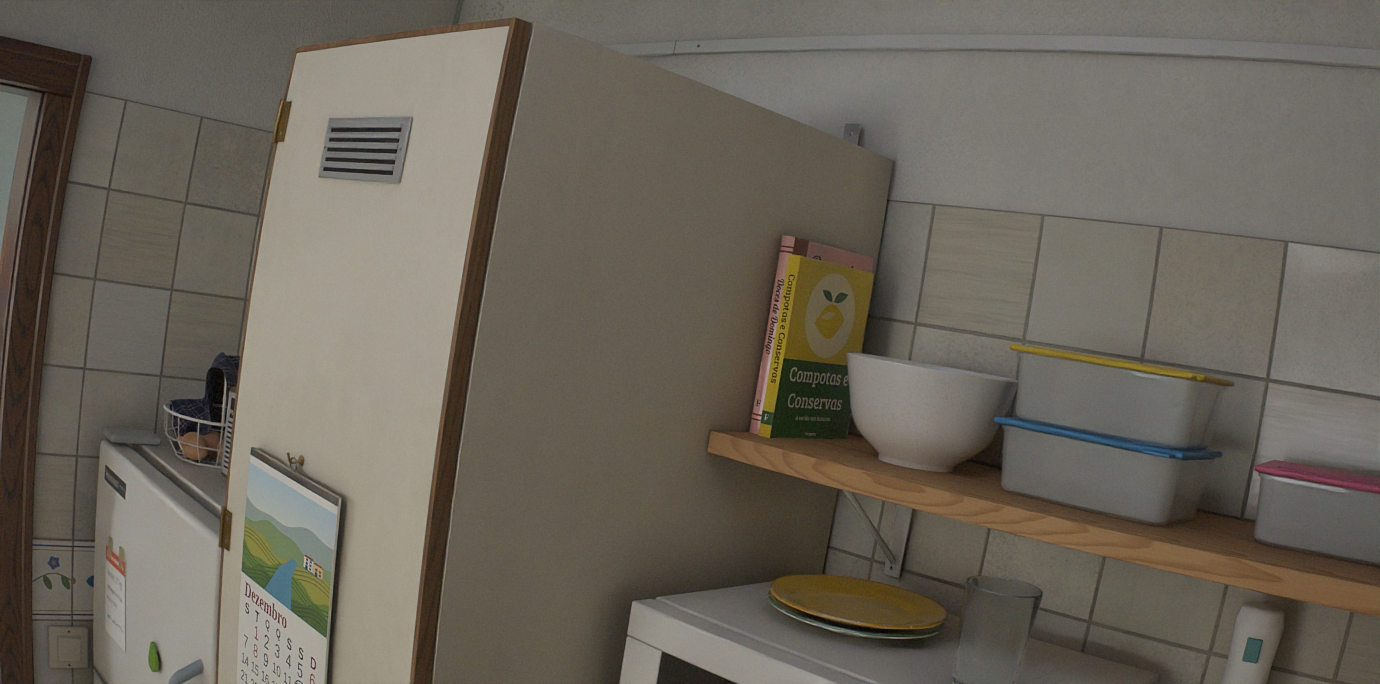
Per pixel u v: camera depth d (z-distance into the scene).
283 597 1.052
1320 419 1.008
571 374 1.011
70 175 1.506
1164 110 1.167
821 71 1.486
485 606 0.960
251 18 1.731
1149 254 1.156
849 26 1.464
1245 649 0.915
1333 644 0.961
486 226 0.918
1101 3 1.228
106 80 1.538
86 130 1.517
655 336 1.091
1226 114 1.118
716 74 1.609
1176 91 1.159
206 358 1.743
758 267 1.200
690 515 1.164
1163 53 1.163
